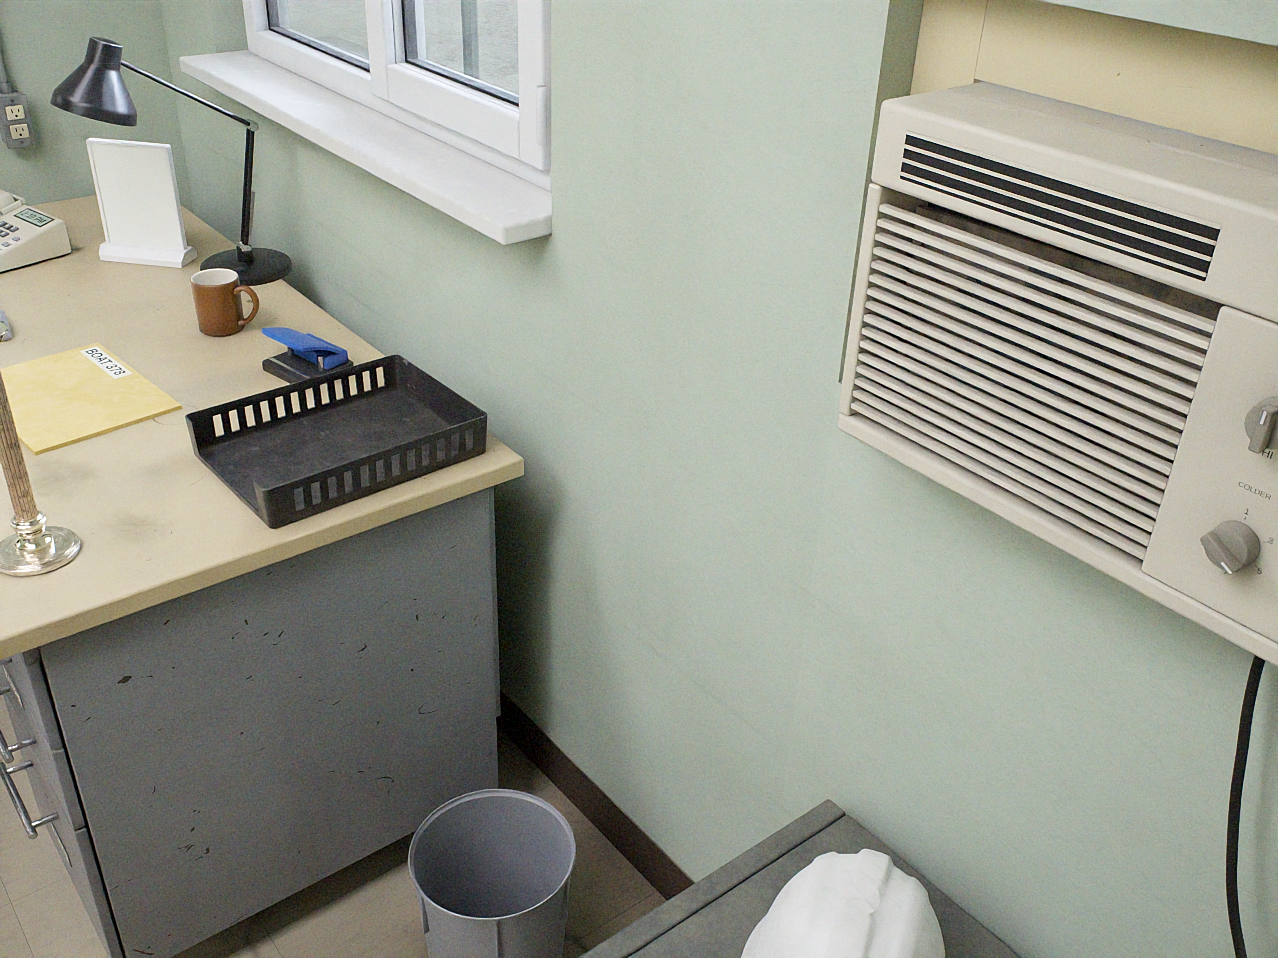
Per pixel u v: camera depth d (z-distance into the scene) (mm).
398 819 1940
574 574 1921
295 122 2059
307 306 2190
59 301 2170
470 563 1798
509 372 1893
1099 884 1236
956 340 1069
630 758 1956
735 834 1769
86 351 1983
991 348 1106
